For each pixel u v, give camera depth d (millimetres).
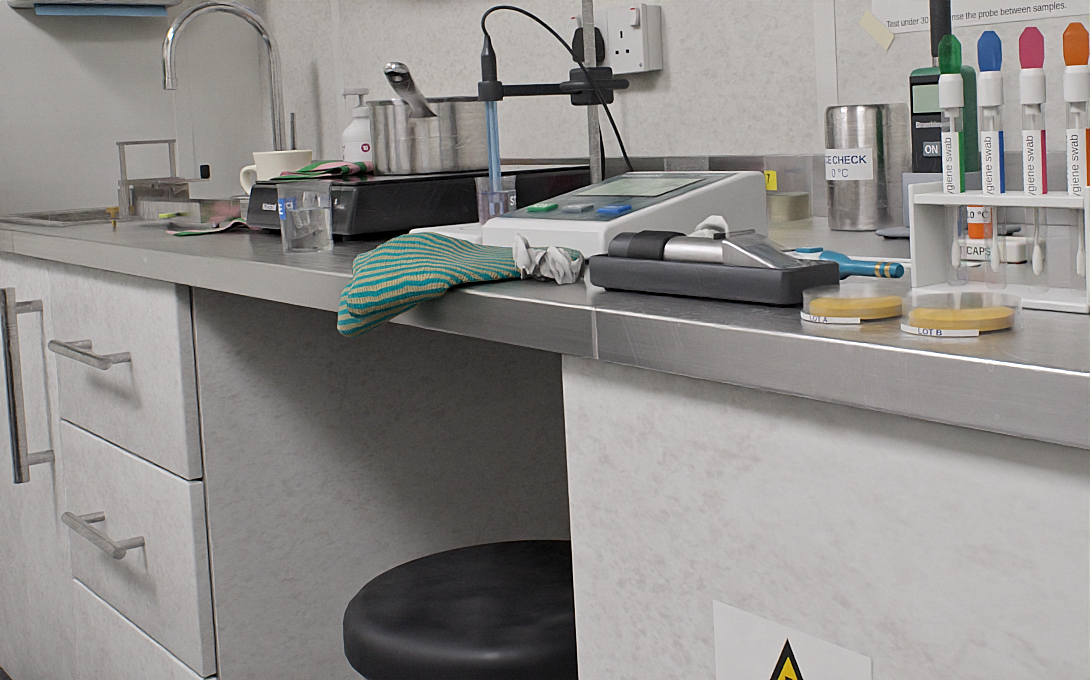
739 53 1642
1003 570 663
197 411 1565
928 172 1230
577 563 951
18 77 2474
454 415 1772
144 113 2616
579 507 944
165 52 2348
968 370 647
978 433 668
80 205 2547
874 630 734
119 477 1760
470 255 1069
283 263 1280
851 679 750
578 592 953
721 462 822
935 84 1215
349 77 2448
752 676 815
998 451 660
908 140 1339
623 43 1762
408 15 2263
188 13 2368
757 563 803
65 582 2006
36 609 2154
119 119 2587
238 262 1342
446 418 1764
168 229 1852
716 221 1118
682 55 1725
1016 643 660
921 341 693
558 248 1118
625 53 1760
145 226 1942
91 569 1895
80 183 2546
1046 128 1312
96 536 1712
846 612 749
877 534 726
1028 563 651
